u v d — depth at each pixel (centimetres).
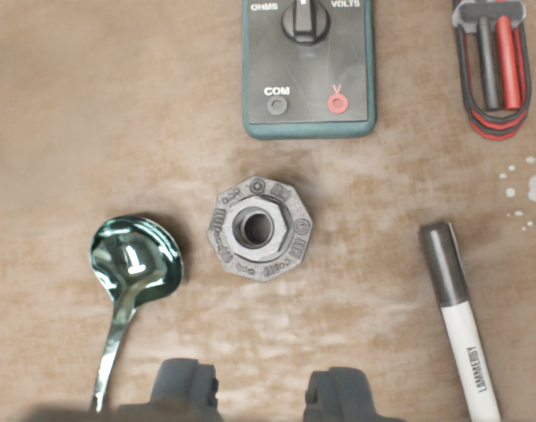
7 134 40.0
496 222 36.4
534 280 36.1
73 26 39.8
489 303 36.3
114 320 37.1
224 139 38.4
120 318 37.2
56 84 39.7
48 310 39.2
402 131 37.2
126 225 37.0
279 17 35.1
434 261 35.2
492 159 36.6
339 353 37.2
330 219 37.5
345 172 37.5
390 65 37.4
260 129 35.4
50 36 39.9
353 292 37.2
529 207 36.2
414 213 37.0
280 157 38.0
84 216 39.2
